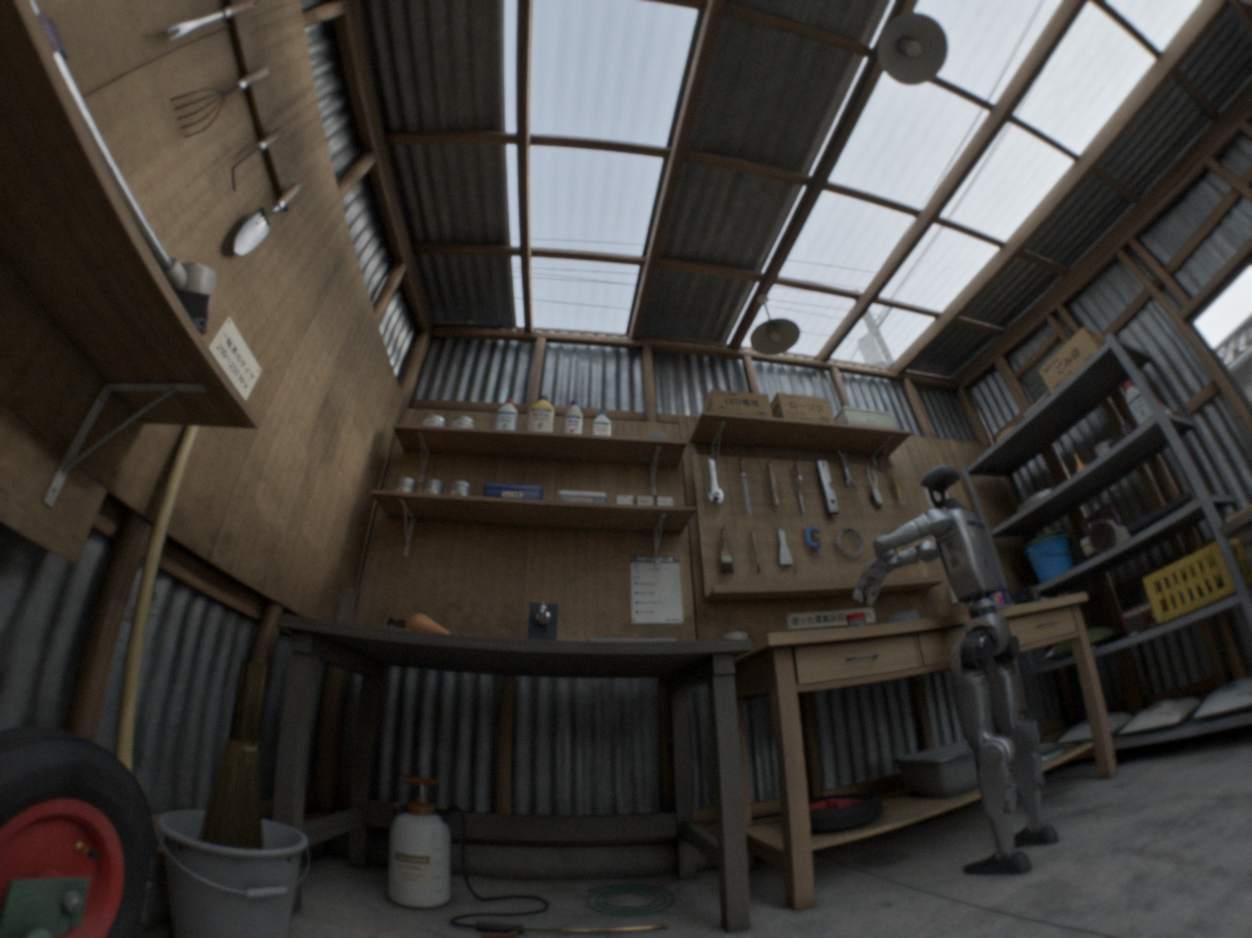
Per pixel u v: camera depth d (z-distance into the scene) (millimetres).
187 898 406
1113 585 1795
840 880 1059
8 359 323
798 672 1280
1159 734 1066
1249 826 388
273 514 1129
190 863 439
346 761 1414
